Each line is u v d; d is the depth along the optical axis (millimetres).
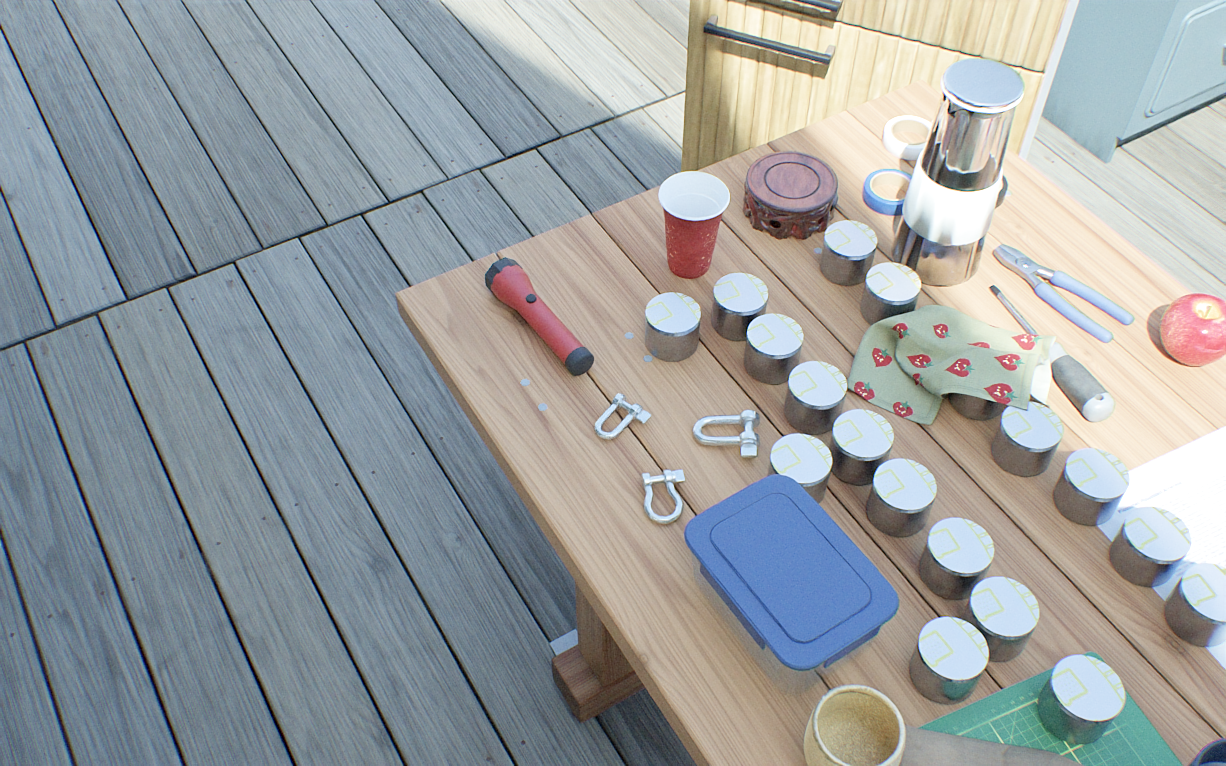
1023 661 1099
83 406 2275
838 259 1380
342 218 2616
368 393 2293
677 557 1172
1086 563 1166
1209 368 1325
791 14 1824
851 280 1399
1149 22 2464
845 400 1298
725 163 1552
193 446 2214
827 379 1252
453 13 3119
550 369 1327
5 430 2240
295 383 2310
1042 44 1685
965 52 1744
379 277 2494
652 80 2932
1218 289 2464
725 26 1894
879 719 1021
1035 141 2772
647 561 1169
